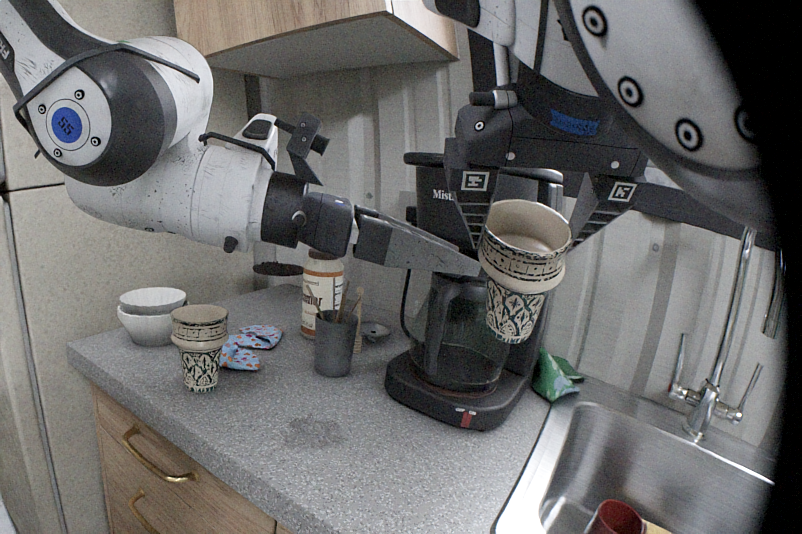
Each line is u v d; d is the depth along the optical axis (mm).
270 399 568
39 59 240
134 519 868
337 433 475
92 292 909
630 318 390
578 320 477
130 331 776
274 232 333
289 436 485
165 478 610
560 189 361
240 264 1093
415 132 672
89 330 930
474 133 179
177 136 299
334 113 817
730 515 162
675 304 303
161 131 253
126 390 649
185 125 299
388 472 396
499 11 113
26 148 755
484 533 286
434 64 578
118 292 939
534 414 421
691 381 285
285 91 908
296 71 804
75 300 895
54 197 810
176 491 677
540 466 333
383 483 382
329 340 585
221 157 328
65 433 973
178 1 709
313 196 298
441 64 568
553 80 109
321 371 613
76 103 238
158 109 242
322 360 605
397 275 807
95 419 910
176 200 345
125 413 771
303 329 752
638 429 330
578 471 422
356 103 773
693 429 251
